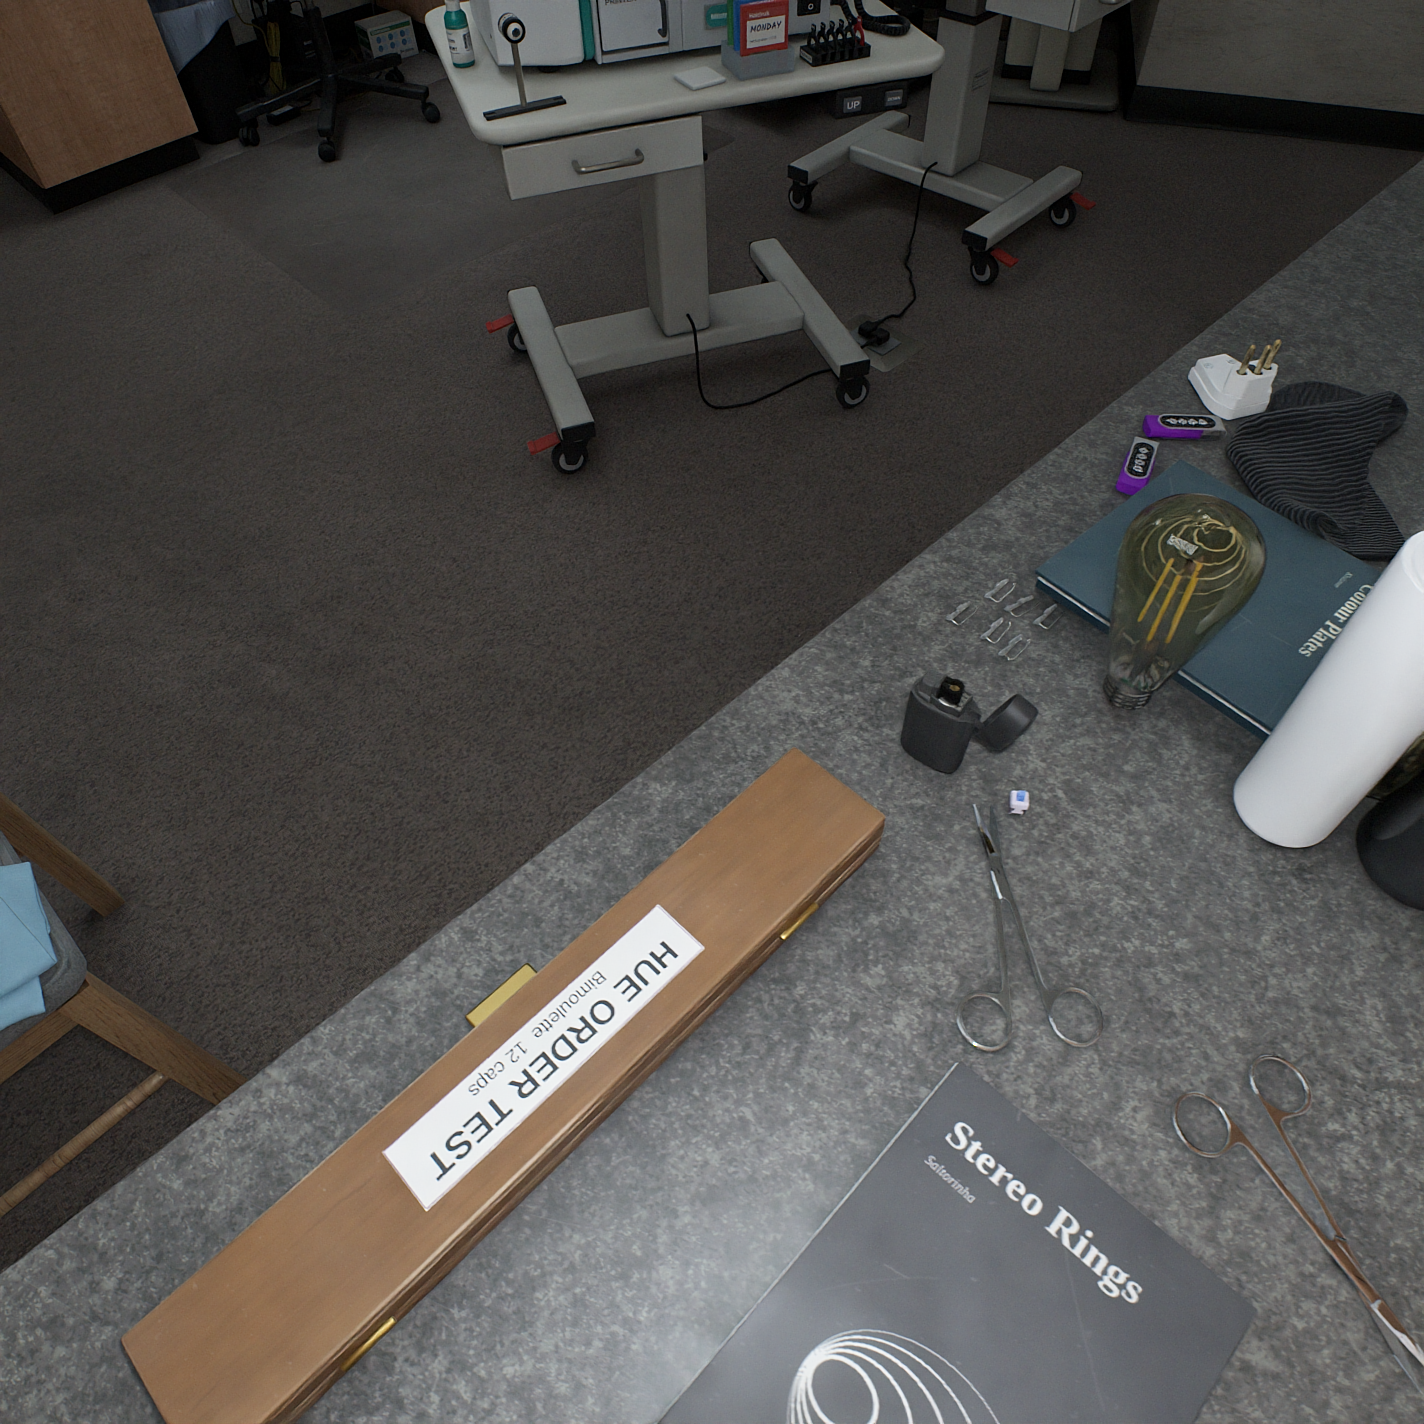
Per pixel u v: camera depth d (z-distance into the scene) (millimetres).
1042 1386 347
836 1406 346
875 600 597
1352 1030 430
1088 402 2100
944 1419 342
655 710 1628
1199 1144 404
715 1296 376
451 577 1830
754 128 2977
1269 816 476
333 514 1947
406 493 1979
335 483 2005
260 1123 420
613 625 1745
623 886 485
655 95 1455
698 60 1536
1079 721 538
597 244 2566
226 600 1812
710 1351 365
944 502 1917
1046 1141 398
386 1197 372
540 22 1443
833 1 1561
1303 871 479
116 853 1489
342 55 3462
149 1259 388
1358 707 401
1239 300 2334
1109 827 497
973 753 527
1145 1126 409
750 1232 390
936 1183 390
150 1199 402
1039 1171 392
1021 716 455
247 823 1517
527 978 436
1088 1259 371
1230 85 2826
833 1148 409
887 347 2226
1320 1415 345
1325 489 632
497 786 1546
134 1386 361
